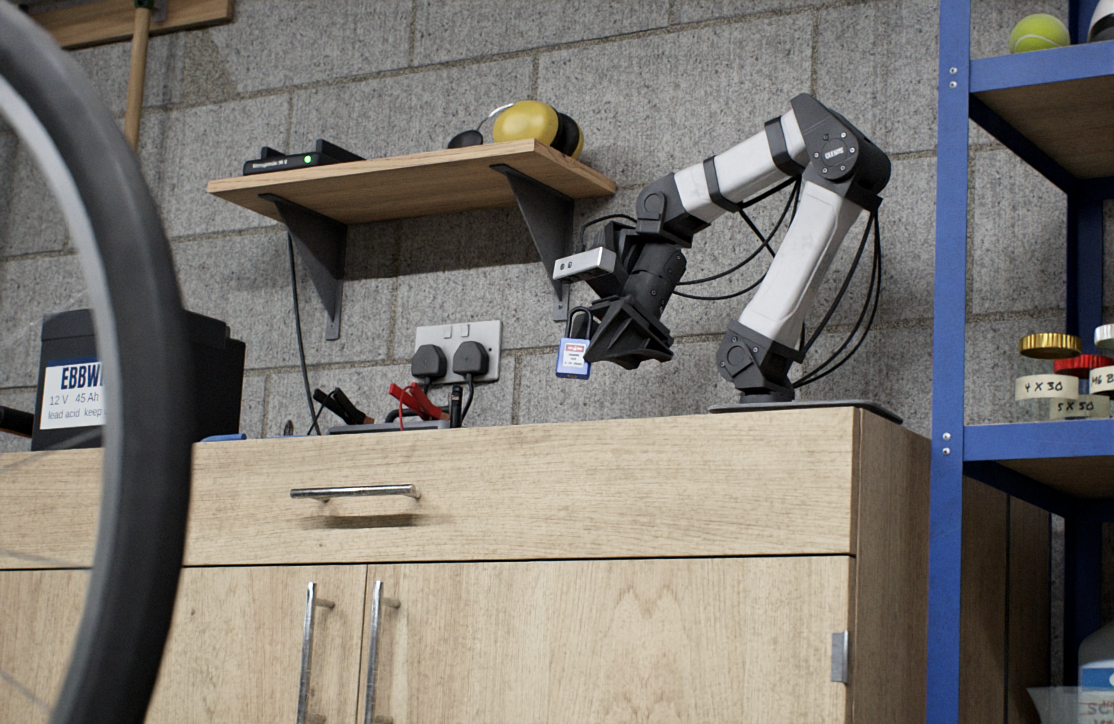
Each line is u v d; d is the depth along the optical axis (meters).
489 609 2.492
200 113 3.670
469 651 2.494
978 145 2.943
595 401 3.166
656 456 2.421
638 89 3.235
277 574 2.656
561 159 3.094
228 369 2.982
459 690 2.491
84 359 2.935
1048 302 2.846
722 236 3.111
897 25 3.037
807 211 2.711
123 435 1.168
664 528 2.398
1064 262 2.846
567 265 2.776
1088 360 2.514
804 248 2.706
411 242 3.391
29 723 2.810
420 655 2.527
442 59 3.432
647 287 2.796
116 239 1.195
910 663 2.392
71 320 2.963
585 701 2.405
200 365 2.939
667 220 2.811
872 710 2.302
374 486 2.555
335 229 3.450
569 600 2.441
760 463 2.355
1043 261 2.861
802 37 3.110
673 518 2.395
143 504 1.148
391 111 3.463
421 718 2.509
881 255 2.980
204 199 3.627
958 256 2.428
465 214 3.349
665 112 3.203
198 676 2.686
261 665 2.640
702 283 3.112
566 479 2.474
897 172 2.992
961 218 2.435
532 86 3.337
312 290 3.472
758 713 2.298
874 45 3.049
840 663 2.261
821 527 2.304
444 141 3.398
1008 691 2.630
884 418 2.469
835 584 2.283
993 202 2.914
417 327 3.341
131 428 1.162
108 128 1.230
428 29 3.458
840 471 2.305
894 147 3.003
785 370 2.743
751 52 3.148
